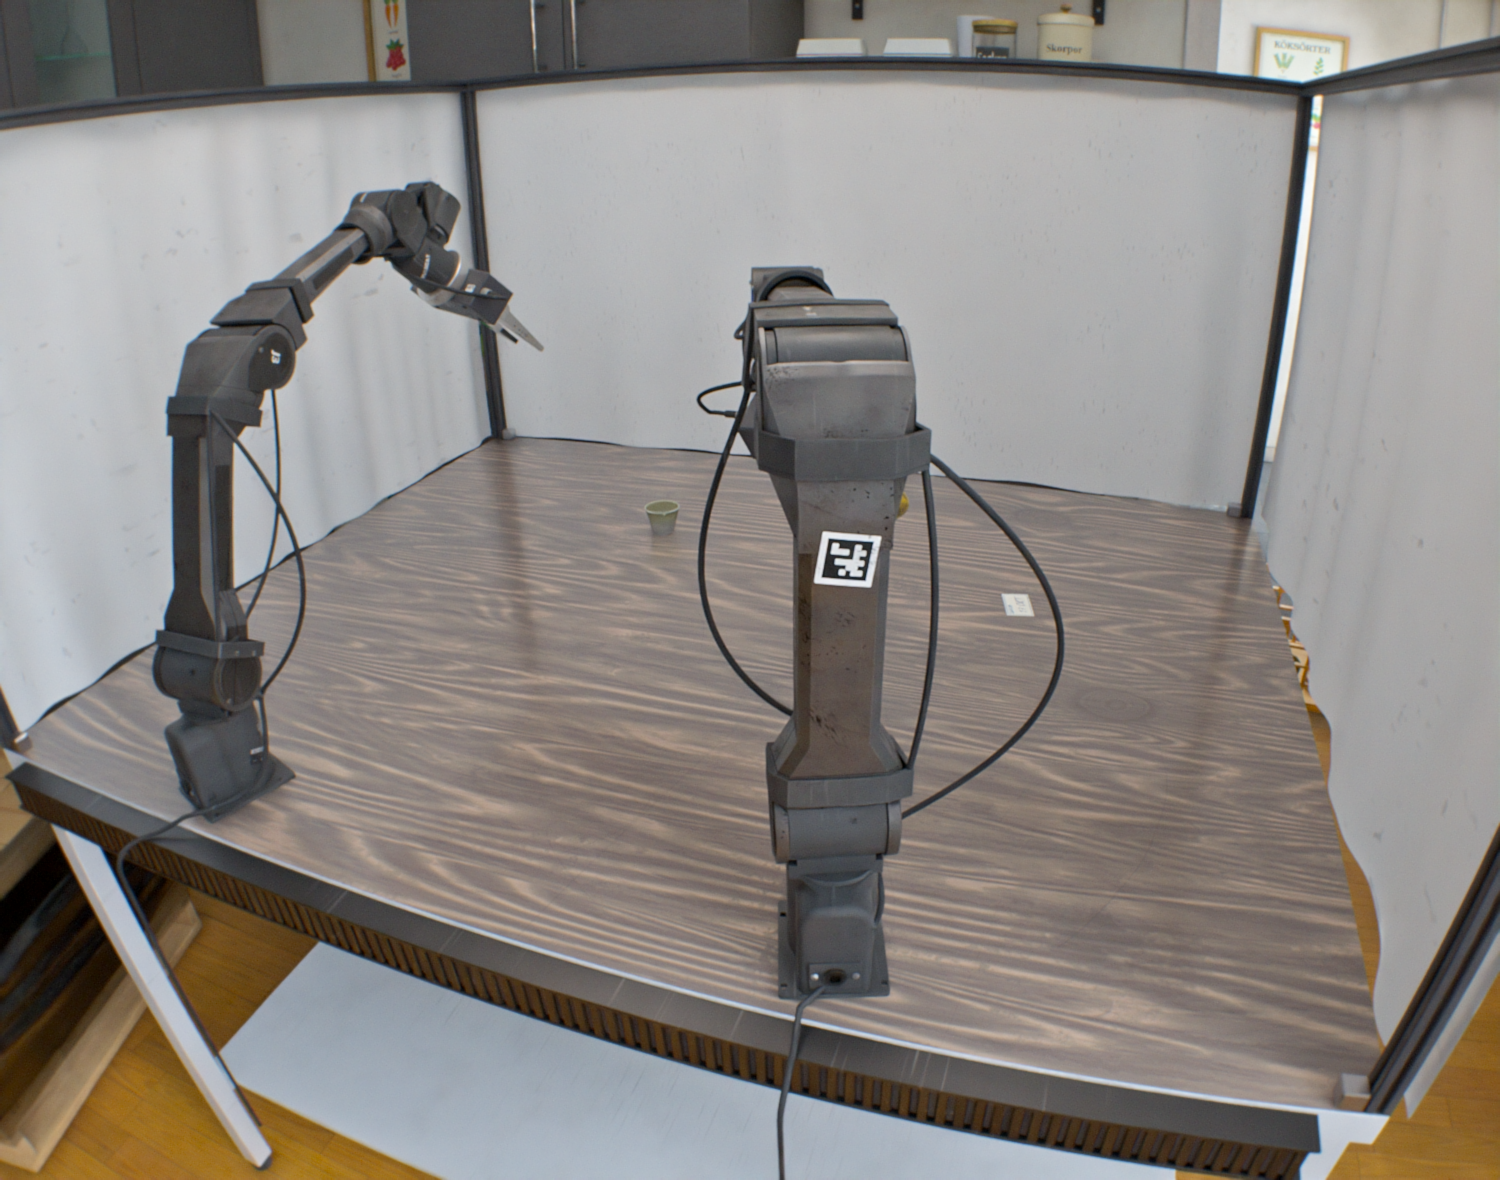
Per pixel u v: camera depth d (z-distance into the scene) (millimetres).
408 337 1483
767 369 500
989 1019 628
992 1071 593
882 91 1320
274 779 843
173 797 817
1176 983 648
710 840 796
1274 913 703
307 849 767
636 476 1562
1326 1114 542
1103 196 1301
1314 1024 603
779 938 693
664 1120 1160
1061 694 990
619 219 1520
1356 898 1773
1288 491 1200
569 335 1652
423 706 967
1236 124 1202
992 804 835
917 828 809
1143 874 751
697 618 1137
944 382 1493
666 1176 1086
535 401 1726
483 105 1499
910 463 509
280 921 742
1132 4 1735
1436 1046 516
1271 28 3331
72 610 956
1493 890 439
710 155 1436
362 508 1433
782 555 1291
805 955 629
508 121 1502
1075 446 1479
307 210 1217
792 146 1391
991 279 1406
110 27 1851
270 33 2289
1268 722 937
